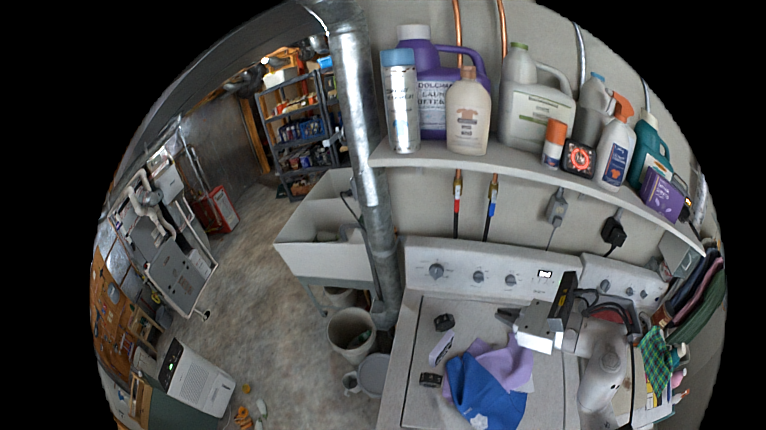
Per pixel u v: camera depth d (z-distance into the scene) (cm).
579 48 20.0
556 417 61.5
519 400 66.7
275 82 158.0
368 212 77.6
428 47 29.7
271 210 308.6
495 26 26.5
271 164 428.8
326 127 213.6
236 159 320.5
